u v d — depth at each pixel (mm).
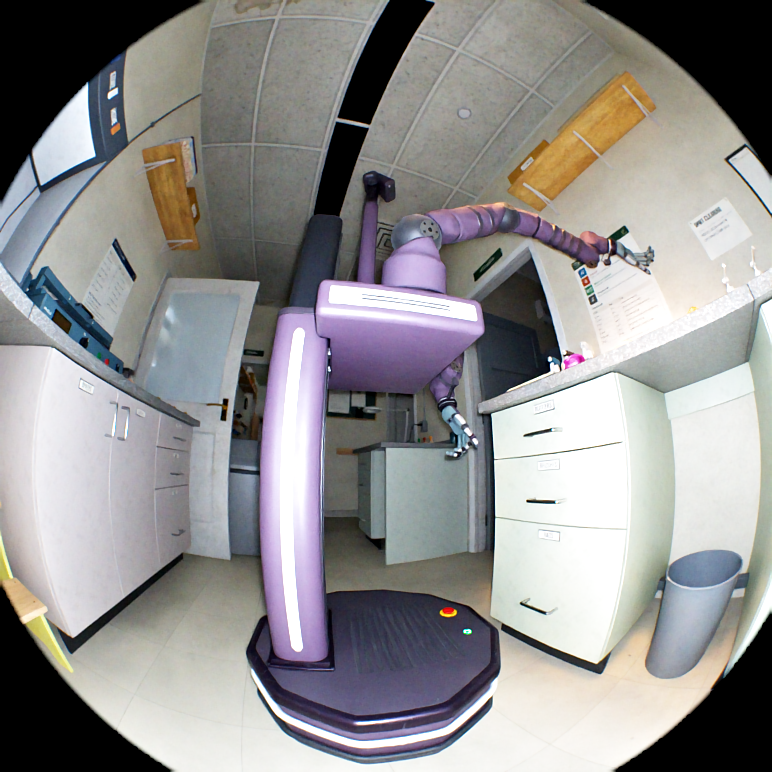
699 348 320
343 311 429
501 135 1338
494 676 294
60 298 340
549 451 656
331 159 1587
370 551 1902
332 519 3162
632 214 749
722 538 311
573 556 503
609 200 855
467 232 578
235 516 1507
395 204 2170
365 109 1162
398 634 476
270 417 450
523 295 2922
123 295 1042
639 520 421
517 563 676
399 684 291
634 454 455
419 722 194
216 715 184
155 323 1480
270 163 1575
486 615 847
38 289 202
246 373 4408
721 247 338
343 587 1204
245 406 5770
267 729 203
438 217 521
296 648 332
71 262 482
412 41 612
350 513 3435
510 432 815
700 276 489
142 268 1179
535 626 524
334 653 385
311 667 318
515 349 2391
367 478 2190
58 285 302
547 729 166
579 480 546
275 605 355
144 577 585
